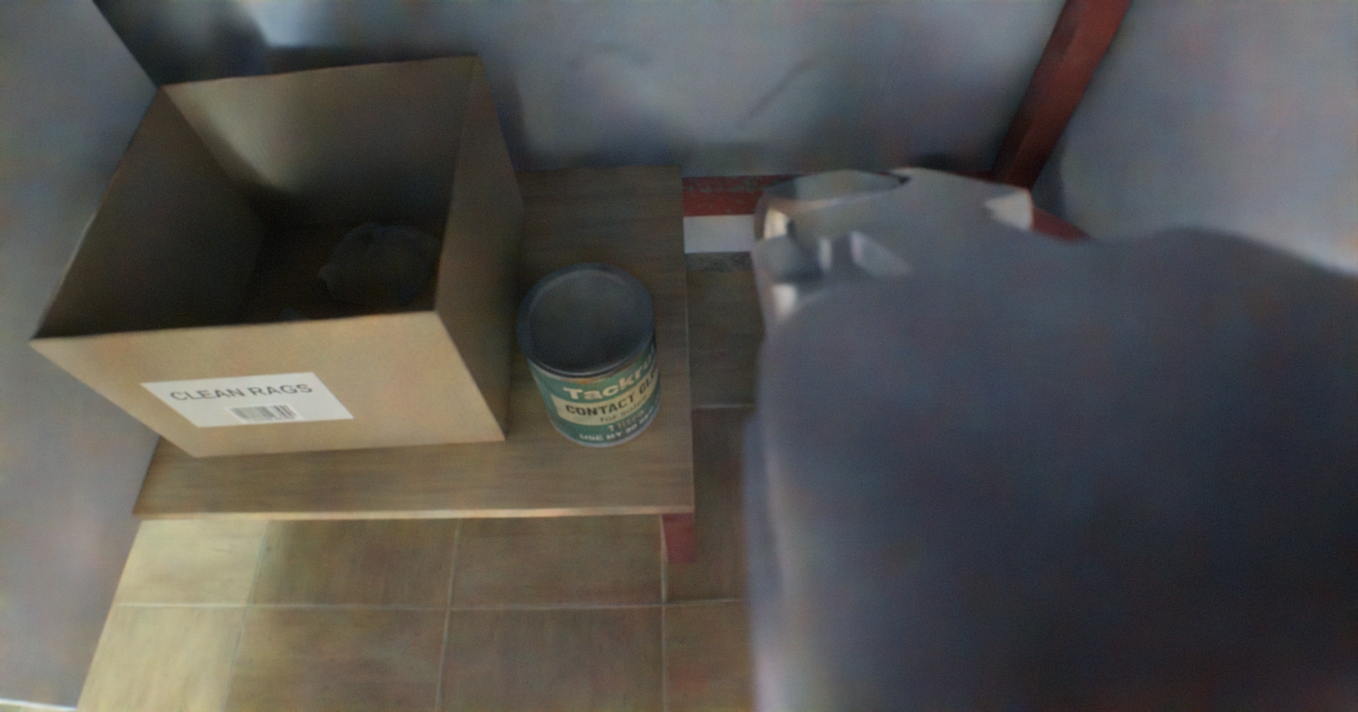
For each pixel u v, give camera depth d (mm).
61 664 521
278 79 608
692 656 739
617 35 721
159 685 729
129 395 527
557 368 523
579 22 706
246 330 463
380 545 809
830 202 89
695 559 794
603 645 747
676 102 797
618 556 797
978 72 765
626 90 781
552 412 601
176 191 619
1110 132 694
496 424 603
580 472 615
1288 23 471
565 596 775
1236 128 527
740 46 735
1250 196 517
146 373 501
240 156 679
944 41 732
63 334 486
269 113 638
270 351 486
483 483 611
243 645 750
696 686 723
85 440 557
